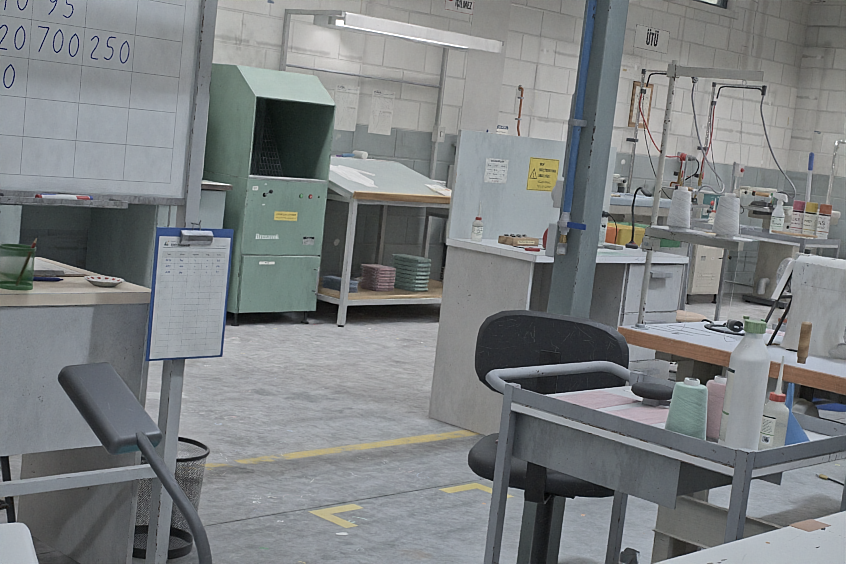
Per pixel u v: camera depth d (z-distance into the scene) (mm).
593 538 4230
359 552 3838
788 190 12934
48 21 2900
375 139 9007
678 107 11481
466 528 4185
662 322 5969
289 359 6700
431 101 9329
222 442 4910
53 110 2944
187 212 3231
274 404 5639
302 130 7954
